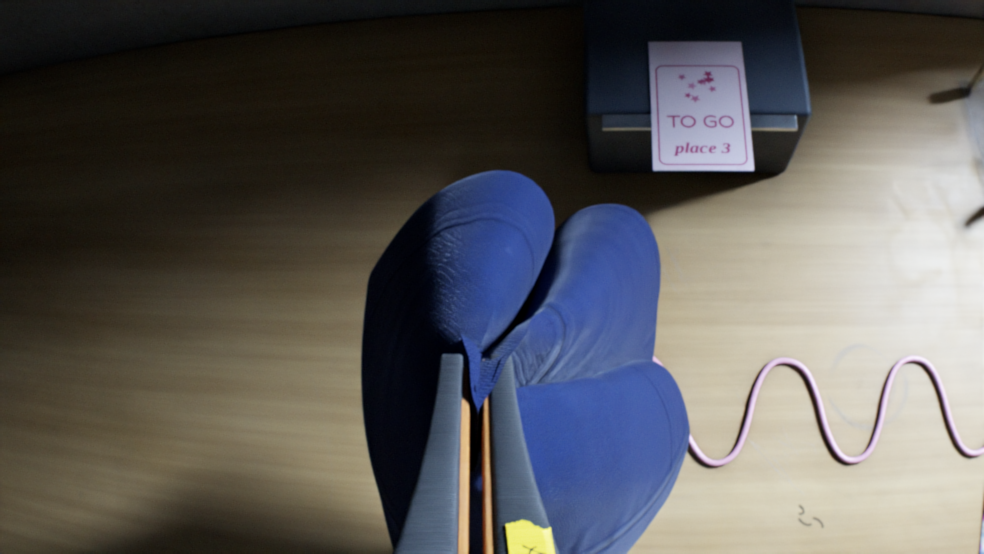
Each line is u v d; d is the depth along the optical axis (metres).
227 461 0.412
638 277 0.215
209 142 0.487
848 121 0.418
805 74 0.352
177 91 0.507
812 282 0.392
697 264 0.406
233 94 0.496
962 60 0.418
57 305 0.468
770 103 0.349
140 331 0.449
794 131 0.362
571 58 0.461
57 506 0.420
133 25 0.502
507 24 0.477
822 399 0.371
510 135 0.450
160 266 0.462
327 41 0.497
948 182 0.395
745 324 0.391
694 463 0.372
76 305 0.465
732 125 0.347
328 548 0.387
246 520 0.399
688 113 0.353
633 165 0.416
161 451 0.421
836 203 0.404
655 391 0.188
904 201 0.397
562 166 0.438
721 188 0.418
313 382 0.420
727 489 0.365
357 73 0.483
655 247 0.244
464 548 0.084
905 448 0.355
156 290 0.457
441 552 0.082
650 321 0.240
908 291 0.381
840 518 0.350
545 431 0.133
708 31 0.367
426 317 0.150
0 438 0.443
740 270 0.401
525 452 0.098
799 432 0.368
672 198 0.420
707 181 0.420
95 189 0.493
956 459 0.347
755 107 0.349
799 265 0.396
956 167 0.397
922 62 0.422
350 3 0.482
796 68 0.353
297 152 0.471
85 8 0.476
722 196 0.416
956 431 0.349
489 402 0.108
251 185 0.469
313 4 0.484
